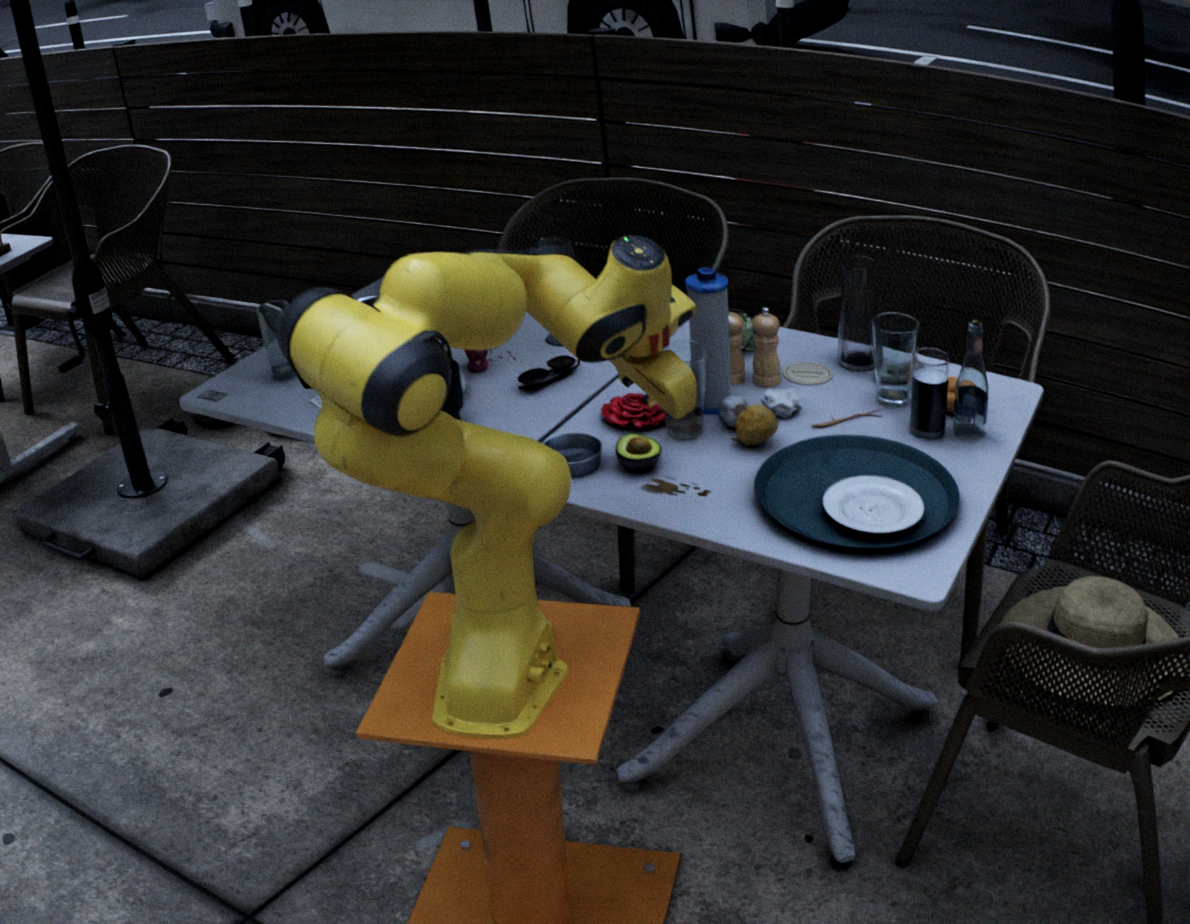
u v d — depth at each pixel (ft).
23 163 15.233
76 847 8.327
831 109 9.080
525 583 5.583
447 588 10.157
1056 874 6.574
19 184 15.378
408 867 7.743
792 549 5.728
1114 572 6.487
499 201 11.805
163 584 10.878
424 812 8.124
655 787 7.943
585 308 5.148
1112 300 8.264
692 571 9.803
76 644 10.335
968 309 9.225
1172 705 5.562
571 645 6.060
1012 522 9.565
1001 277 8.158
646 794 7.907
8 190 16.839
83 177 14.106
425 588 9.044
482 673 5.603
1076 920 6.248
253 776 8.673
